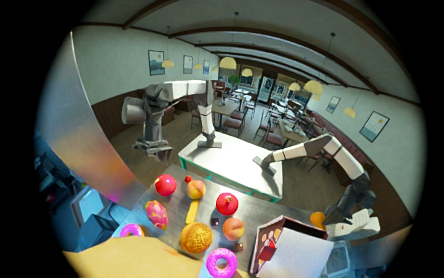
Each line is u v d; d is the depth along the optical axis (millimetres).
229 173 578
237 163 651
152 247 141
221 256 215
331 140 268
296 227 219
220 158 661
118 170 209
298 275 114
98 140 137
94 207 303
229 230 260
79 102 71
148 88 212
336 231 274
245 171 609
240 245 262
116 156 198
